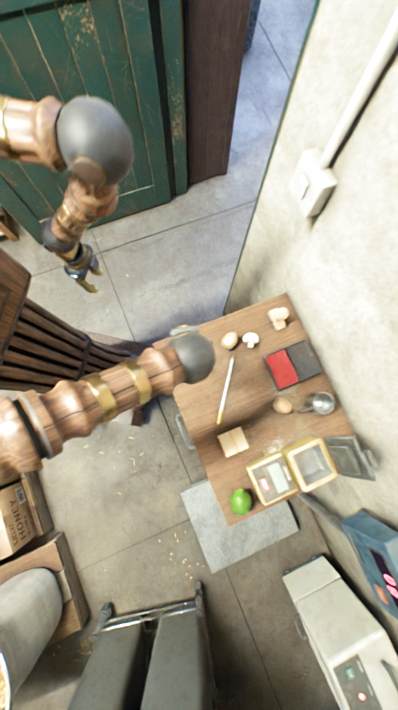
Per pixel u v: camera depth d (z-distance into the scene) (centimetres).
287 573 147.5
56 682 140.9
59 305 173.2
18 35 92.0
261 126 204.5
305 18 224.1
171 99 130.5
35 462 23.6
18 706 138.4
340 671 97.8
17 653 103.0
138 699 112.3
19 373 68.6
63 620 135.9
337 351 71.5
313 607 121.3
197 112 145.8
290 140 56.9
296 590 134.0
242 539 148.9
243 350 80.3
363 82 36.7
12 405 23.2
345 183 48.2
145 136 138.6
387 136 38.5
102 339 157.7
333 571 136.0
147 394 31.6
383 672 98.7
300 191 54.2
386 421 63.6
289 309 83.2
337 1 38.0
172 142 151.3
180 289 179.4
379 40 35.1
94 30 97.9
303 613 120.7
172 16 104.3
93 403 27.4
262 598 152.2
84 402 26.6
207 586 151.6
